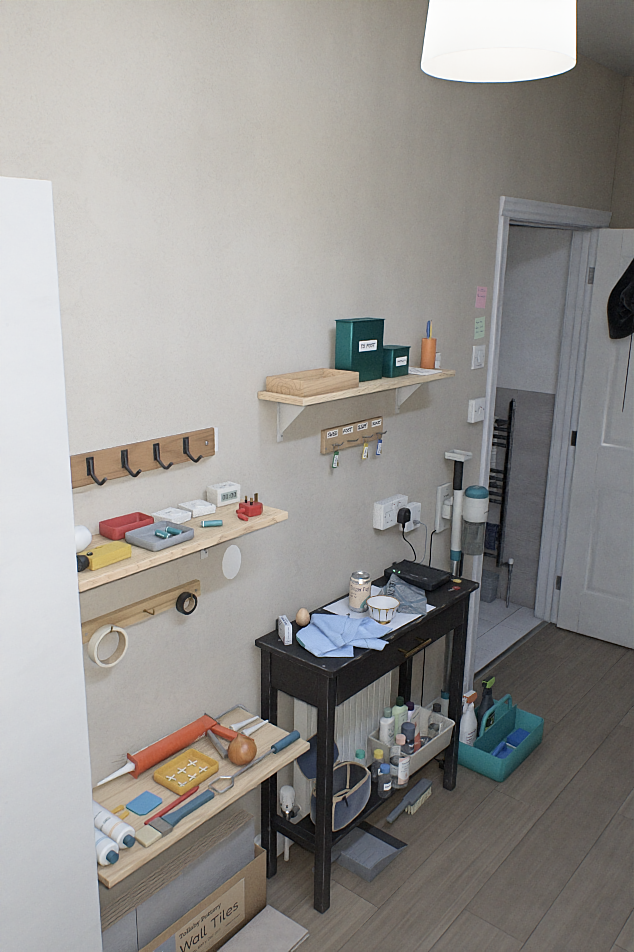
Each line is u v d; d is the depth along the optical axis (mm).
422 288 2634
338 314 2317
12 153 1483
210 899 2144
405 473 2764
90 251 1648
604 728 3296
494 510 4445
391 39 2275
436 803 2824
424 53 1467
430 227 2605
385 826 2705
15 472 1274
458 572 3018
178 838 1778
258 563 2244
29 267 1229
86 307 1665
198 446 1946
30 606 1341
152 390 1840
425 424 2808
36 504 1315
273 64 1944
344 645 2224
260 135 1954
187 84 1759
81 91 1567
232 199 1922
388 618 2353
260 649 2322
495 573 4508
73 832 1505
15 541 1297
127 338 1759
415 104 2419
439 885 2454
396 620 2399
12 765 1372
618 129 3650
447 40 1398
